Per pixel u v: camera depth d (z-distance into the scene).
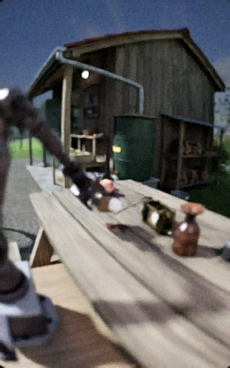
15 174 4.586
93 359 0.337
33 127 0.397
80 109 3.781
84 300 0.571
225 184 4.227
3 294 0.331
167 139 3.473
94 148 2.894
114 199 0.663
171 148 3.443
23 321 0.323
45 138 0.439
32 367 0.268
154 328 0.295
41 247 0.879
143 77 2.866
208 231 0.682
